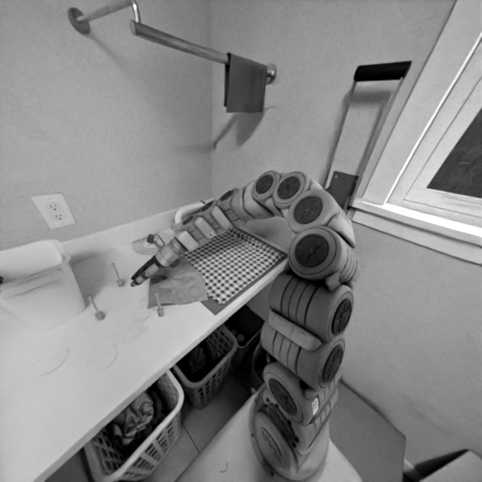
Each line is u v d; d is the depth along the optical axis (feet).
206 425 3.681
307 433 1.091
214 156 3.671
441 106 1.796
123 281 2.501
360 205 2.227
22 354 1.753
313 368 0.898
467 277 1.972
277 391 1.104
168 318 2.124
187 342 1.926
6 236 2.175
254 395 1.759
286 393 1.035
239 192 1.667
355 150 2.170
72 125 2.165
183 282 2.519
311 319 0.914
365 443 2.663
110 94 2.282
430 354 2.469
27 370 1.659
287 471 1.232
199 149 3.446
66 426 1.404
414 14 1.616
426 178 2.028
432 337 2.379
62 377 1.627
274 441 1.239
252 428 1.566
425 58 1.650
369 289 2.656
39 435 1.368
